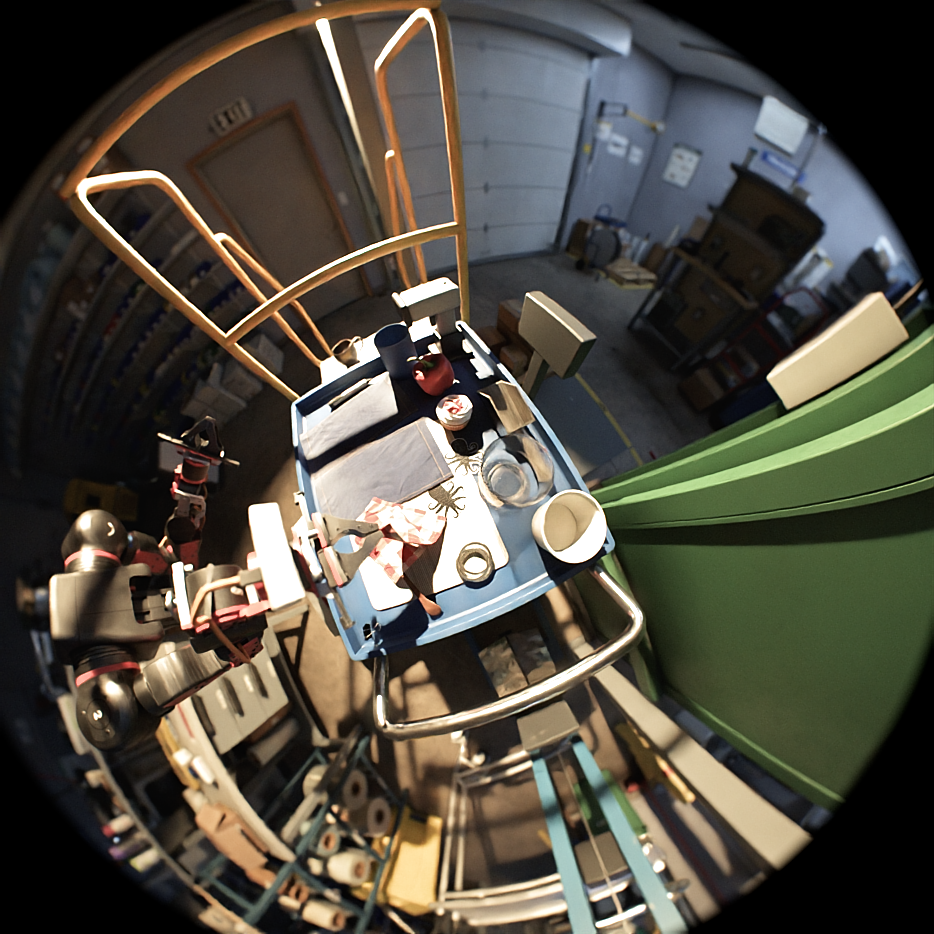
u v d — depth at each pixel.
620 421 1.226
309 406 0.443
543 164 0.880
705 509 0.220
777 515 0.101
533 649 0.563
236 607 0.115
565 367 0.410
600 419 1.179
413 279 0.898
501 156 0.819
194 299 0.954
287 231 1.018
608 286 1.719
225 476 1.558
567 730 0.340
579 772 0.559
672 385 1.251
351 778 0.514
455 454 0.357
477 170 0.951
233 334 0.248
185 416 1.837
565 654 0.884
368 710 0.886
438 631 0.260
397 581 0.310
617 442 1.122
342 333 1.864
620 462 1.150
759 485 0.124
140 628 0.096
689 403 1.185
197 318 0.182
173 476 1.013
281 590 0.112
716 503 0.197
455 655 0.966
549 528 0.304
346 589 0.317
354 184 0.860
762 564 0.123
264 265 1.142
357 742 0.801
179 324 1.016
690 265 0.727
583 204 1.343
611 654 0.156
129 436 1.305
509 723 0.786
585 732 0.680
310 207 0.923
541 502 0.321
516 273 1.890
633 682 0.736
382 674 0.234
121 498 1.396
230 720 0.325
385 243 0.248
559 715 0.406
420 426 0.378
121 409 1.018
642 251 1.591
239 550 1.307
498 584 0.294
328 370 0.701
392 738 0.150
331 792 0.404
